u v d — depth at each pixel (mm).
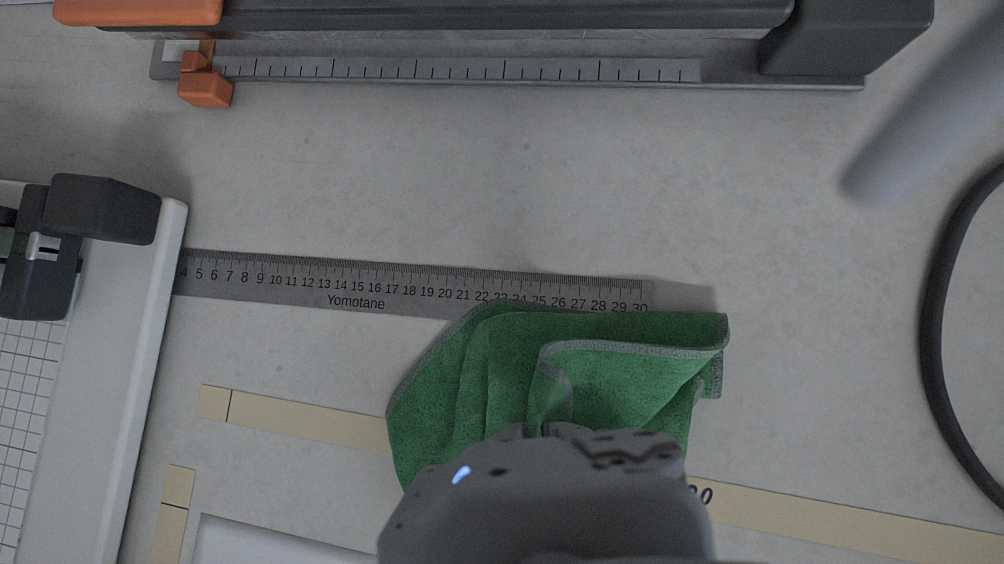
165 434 251
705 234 217
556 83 232
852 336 202
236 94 269
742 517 201
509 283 229
